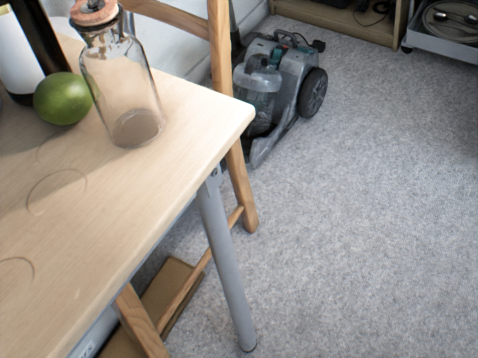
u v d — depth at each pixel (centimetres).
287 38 197.6
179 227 132.4
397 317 114.9
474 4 198.8
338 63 185.9
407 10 190.3
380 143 155.7
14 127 66.7
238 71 144.9
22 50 64.0
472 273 123.2
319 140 156.4
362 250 127.7
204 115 68.8
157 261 124.9
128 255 52.7
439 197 140.4
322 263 124.9
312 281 121.3
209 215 76.2
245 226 129.7
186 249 127.5
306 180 144.5
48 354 45.3
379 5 203.5
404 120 163.4
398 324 113.7
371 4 204.1
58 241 53.9
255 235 130.7
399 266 124.4
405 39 184.8
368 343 110.5
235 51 181.1
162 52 155.6
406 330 112.7
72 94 64.0
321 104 167.1
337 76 180.1
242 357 108.1
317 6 202.6
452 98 171.7
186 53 167.3
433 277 122.3
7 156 62.9
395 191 141.8
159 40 152.9
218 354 108.5
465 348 109.9
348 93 173.2
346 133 158.8
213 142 65.0
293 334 111.8
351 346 110.0
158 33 151.6
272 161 149.8
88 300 49.1
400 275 122.6
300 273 122.8
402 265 124.7
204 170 62.0
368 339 111.1
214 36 92.8
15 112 68.9
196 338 111.0
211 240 80.7
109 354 106.1
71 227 55.2
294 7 201.9
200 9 168.4
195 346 109.7
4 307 48.5
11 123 67.3
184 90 72.6
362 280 121.6
